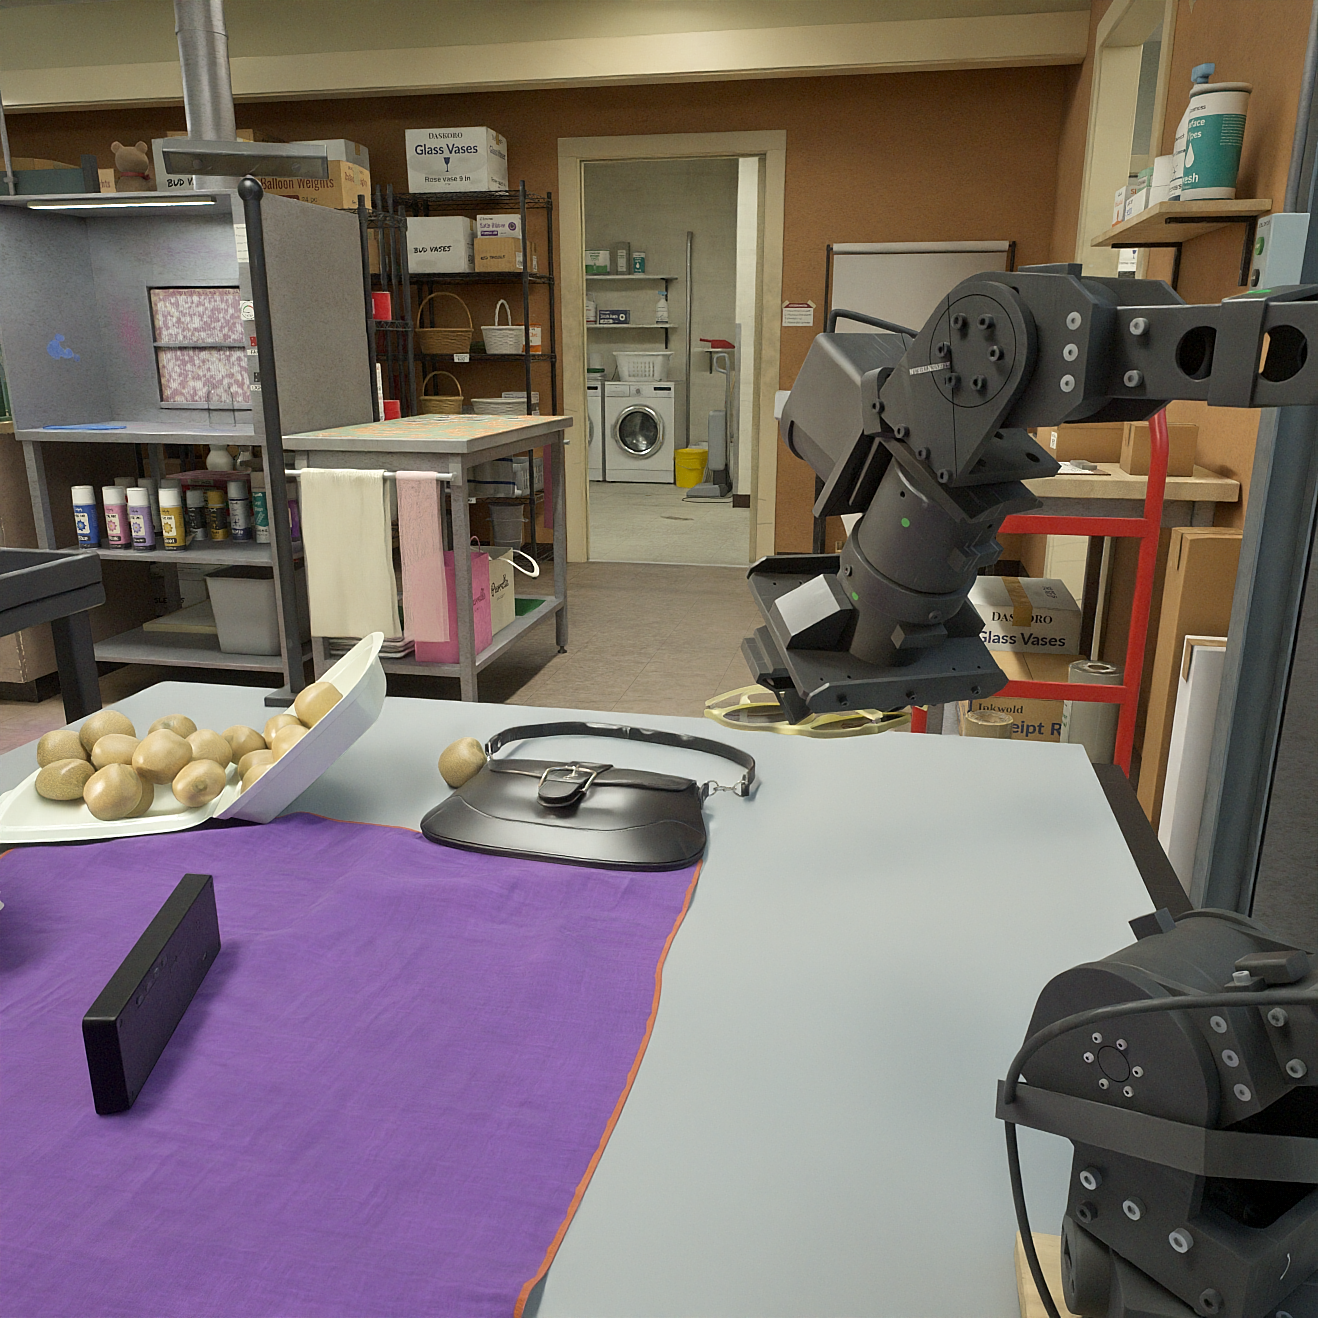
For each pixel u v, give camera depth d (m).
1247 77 2.278
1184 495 2.170
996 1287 0.526
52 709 3.646
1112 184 4.152
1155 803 2.171
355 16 4.974
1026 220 5.202
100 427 3.476
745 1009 0.746
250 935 0.823
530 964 0.790
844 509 0.535
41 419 3.519
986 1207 0.575
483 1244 0.550
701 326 9.689
